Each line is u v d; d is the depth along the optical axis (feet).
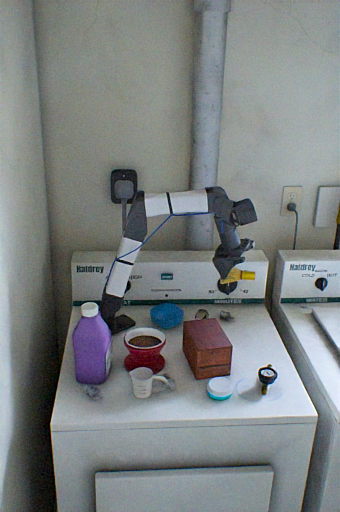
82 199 6.190
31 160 5.174
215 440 4.388
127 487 4.397
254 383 4.731
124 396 4.518
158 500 4.488
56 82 5.630
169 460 4.440
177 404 4.442
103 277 5.795
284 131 6.041
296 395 4.592
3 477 3.953
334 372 4.915
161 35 5.518
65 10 5.351
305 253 6.102
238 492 4.522
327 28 5.617
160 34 5.514
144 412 4.339
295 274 5.967
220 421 4.307
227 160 6.131
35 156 5.398
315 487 4.958
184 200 4.848
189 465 4.481
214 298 6.015
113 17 5.412
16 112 4.493
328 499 4.787
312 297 6.111
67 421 4.217
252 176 6.235
